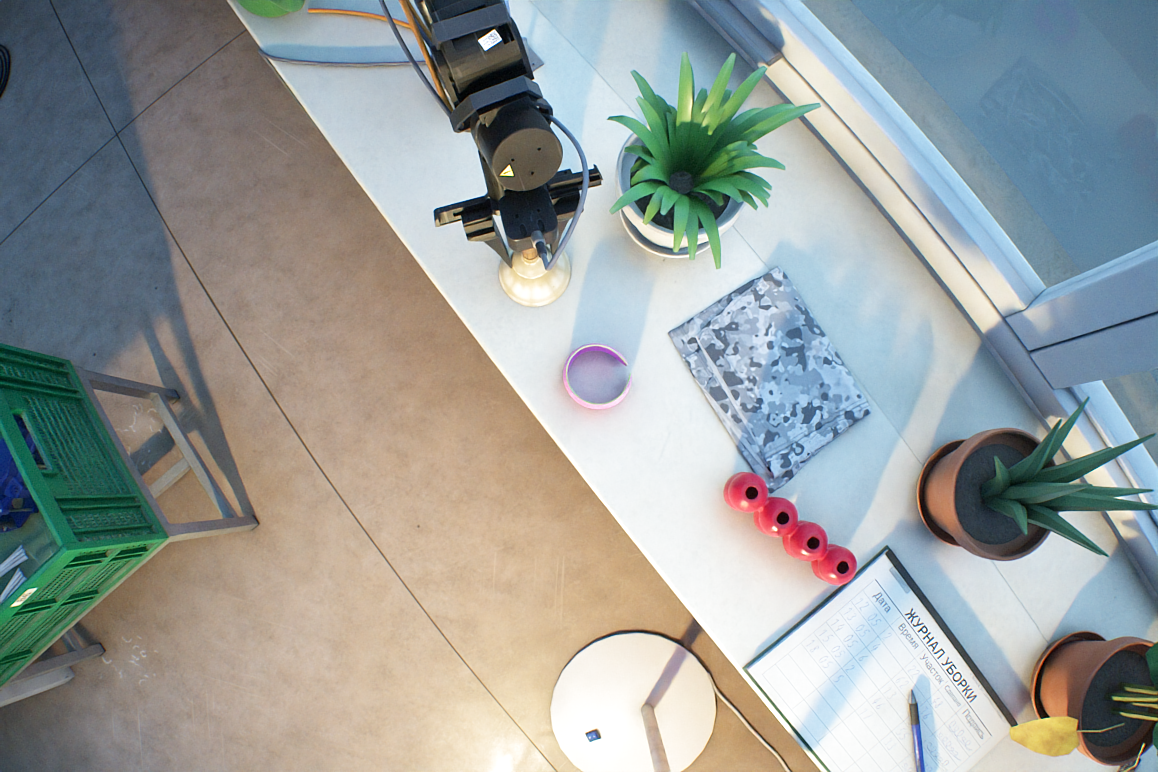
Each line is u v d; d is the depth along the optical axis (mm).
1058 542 808
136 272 1646
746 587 801
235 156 1687
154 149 1691
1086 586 800
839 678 778
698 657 1537
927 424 828
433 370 1618
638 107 878
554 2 899
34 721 1484
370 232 1660
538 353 835
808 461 821
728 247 854
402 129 872
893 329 843
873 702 774
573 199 738
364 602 1547
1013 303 753
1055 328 710
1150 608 795
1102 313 627
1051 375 765
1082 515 813
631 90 881
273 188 1675
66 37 1745
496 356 835
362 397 1609
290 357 1620
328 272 1647
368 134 871
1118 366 647
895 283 850
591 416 826
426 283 1645
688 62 673
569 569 1562
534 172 615
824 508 814
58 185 1679
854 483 818
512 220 647
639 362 835
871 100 769
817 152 872
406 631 1540
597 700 1495
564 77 883
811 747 767
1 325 1626
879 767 763
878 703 774
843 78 772
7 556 1140
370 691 1519
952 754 764
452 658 1533
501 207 650
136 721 1495
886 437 825
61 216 1667
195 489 1576
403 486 1583
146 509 1149
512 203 651
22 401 993
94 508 1009
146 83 1719
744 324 835
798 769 1500
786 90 870
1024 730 683
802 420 818
